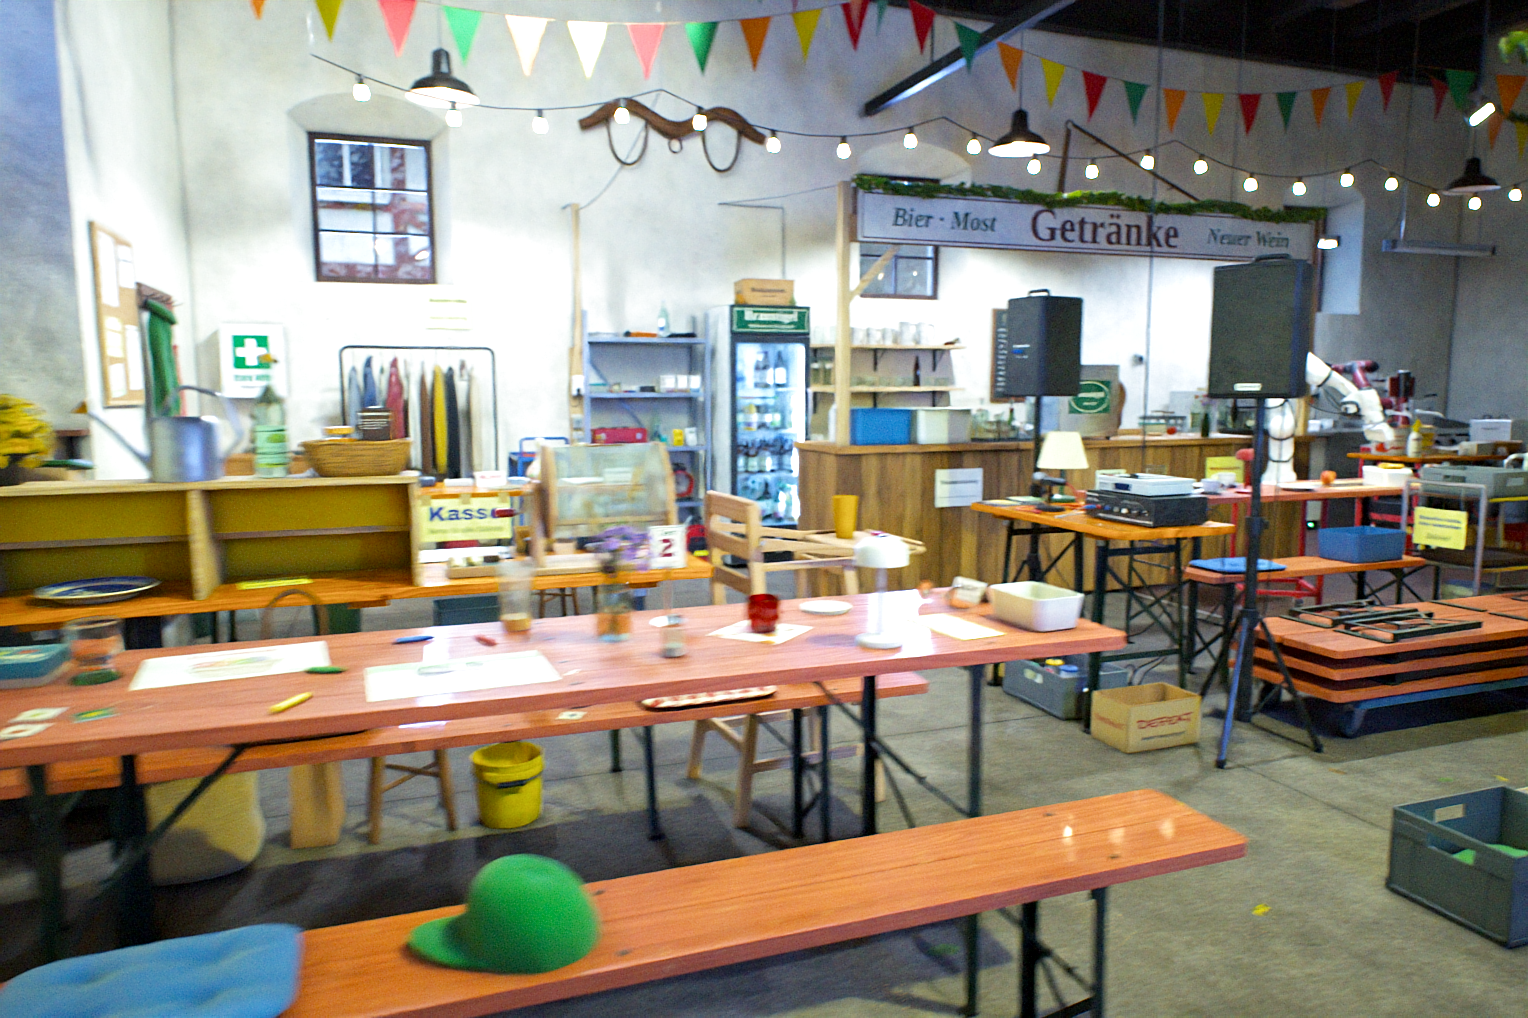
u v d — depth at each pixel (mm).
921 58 7851
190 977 1302
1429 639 3646
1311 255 6429
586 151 7077
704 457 7616
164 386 5011
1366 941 2305
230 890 2557
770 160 7532
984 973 2184
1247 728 3749
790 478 7452
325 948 1417
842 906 1528
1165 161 8728
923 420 5664
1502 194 9595
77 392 4207
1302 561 4548
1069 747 3556
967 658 1896
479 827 2921
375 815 2810
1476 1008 2055
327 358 6661
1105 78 5667
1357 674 3530
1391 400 8245
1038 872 1634
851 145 7743
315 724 1525
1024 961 1891
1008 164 8212
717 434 7249
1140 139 8622
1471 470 4886
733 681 1744
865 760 2439
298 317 6576
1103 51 8409
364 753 2227
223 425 6499
